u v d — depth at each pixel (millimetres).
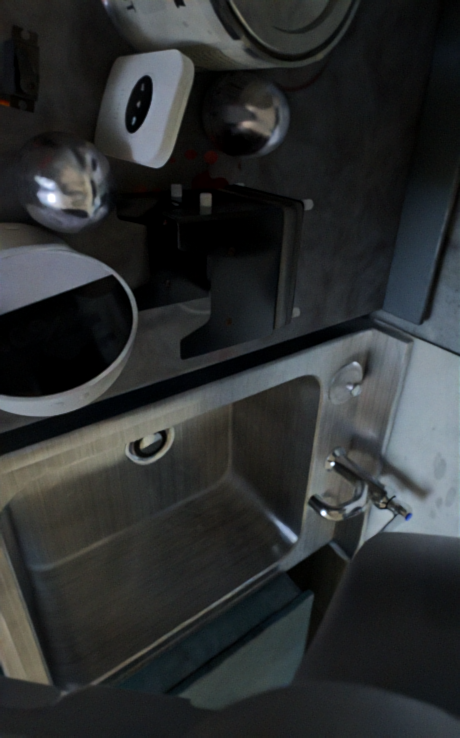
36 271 278
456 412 583
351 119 446
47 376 242
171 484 831
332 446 716
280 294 348
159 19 254
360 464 738
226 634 735
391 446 692
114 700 78
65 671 607
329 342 597
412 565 80
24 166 258
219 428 845
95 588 718
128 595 711
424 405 622
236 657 711
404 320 619
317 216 473
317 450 694
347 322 652
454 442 598
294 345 584
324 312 547
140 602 703
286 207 321
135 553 774
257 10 225
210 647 717
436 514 655
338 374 631
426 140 504
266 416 762
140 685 667
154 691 661
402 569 79
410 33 445
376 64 436
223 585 735
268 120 309
